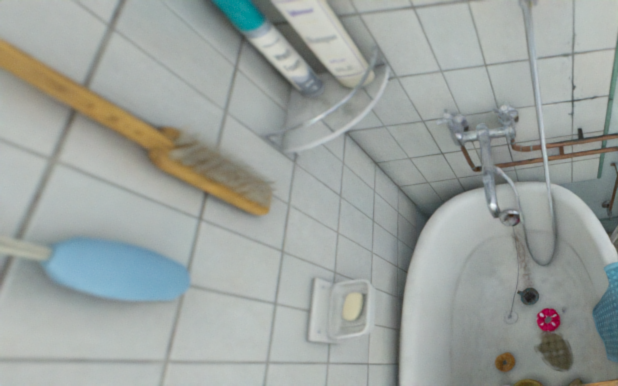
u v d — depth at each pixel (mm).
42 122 260
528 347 1116
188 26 389
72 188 271
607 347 912
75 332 259
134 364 291
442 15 499
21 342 233
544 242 1076
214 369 356
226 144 413
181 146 339
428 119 686
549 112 722
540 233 1031
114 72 311
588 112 742
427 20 502
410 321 736
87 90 270
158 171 334
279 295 454
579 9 523
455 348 932
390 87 601
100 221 284
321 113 478
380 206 776
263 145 469
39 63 245
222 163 381
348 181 663
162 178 336
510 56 581
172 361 320
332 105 527
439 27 515
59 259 239
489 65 592
